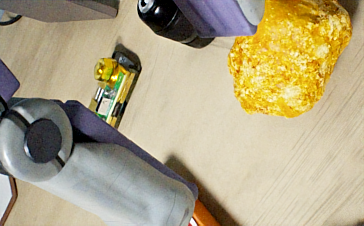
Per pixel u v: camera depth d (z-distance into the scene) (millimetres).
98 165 76
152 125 358
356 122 226
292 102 210
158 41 374
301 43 197
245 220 269
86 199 78
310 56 200
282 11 198
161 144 345
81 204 82
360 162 220
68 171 73
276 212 253
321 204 232
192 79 332
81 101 457
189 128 324
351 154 225
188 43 319
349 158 225
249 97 220
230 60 222
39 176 67
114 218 86
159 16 296
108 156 78
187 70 338
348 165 225
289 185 250
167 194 89
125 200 82
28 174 66
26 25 638
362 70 229
